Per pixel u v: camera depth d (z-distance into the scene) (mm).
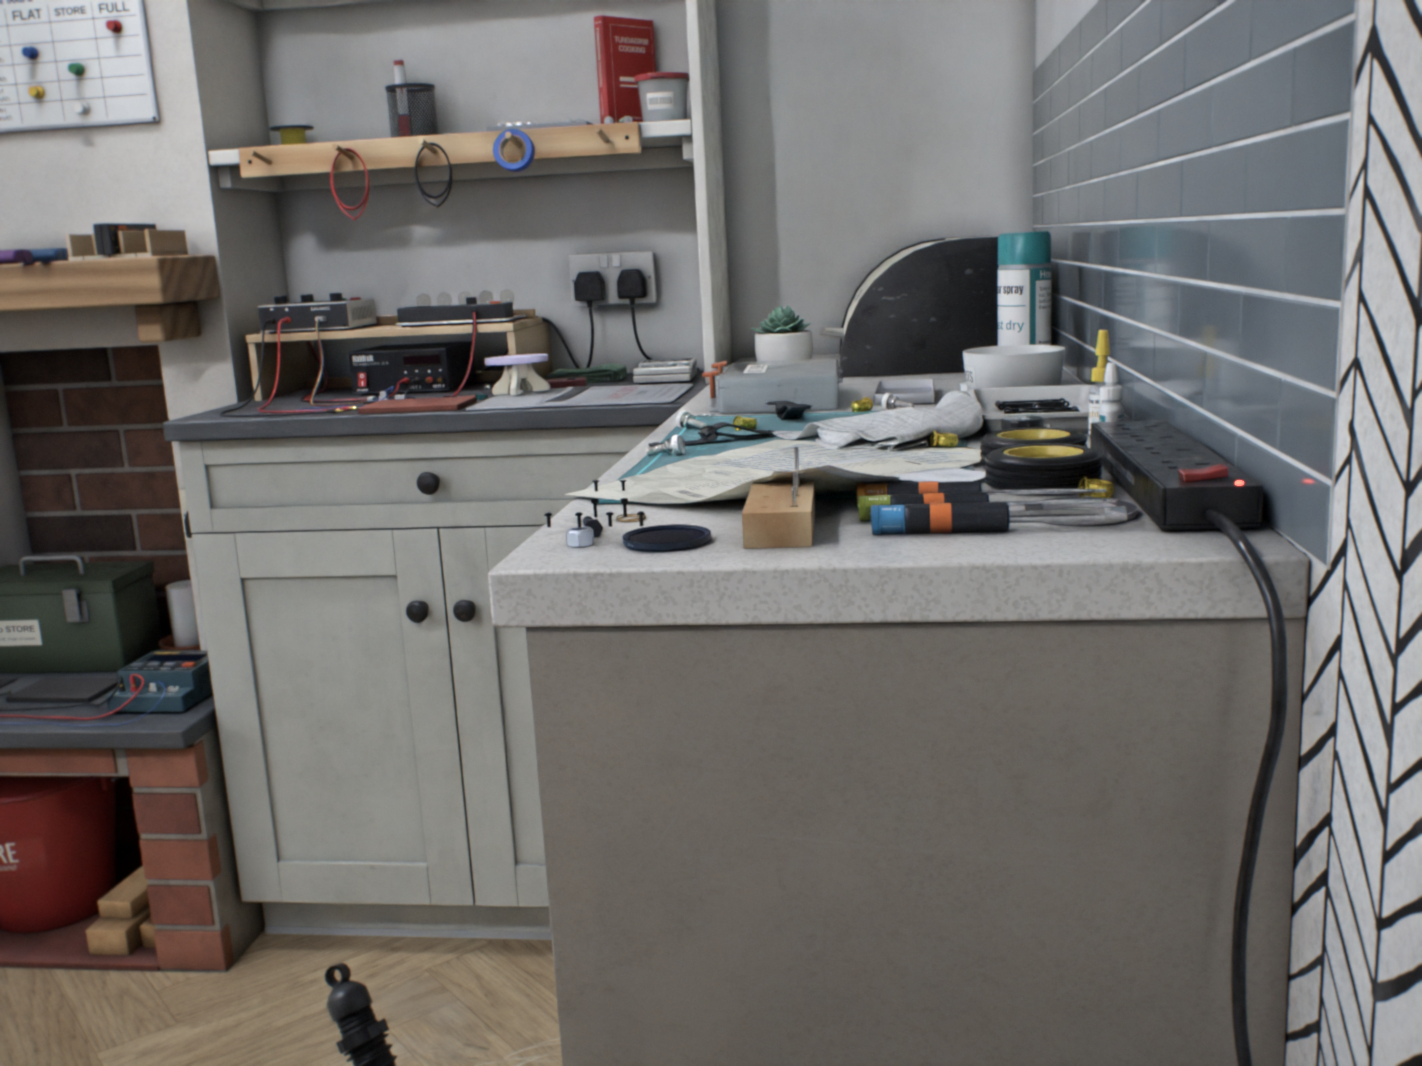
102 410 2456
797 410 1424
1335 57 710
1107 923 847
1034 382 1500
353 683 2054
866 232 2233
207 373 2190
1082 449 1021
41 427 2484
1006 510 871
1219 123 958
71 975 2138
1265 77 840
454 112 2279
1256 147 864
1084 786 829
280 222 2362
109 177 2138
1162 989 852
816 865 864
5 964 2171
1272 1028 848
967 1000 871
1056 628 809
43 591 2295
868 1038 887
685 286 2293
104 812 2295
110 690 2216
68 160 2141
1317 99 741
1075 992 860
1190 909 837
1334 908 751
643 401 1870
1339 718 735
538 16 2226
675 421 1515
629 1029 910
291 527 2002
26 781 2206
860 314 1864
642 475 1146
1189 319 1067
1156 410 1207
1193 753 815
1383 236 655
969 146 2181
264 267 2300
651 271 2260
